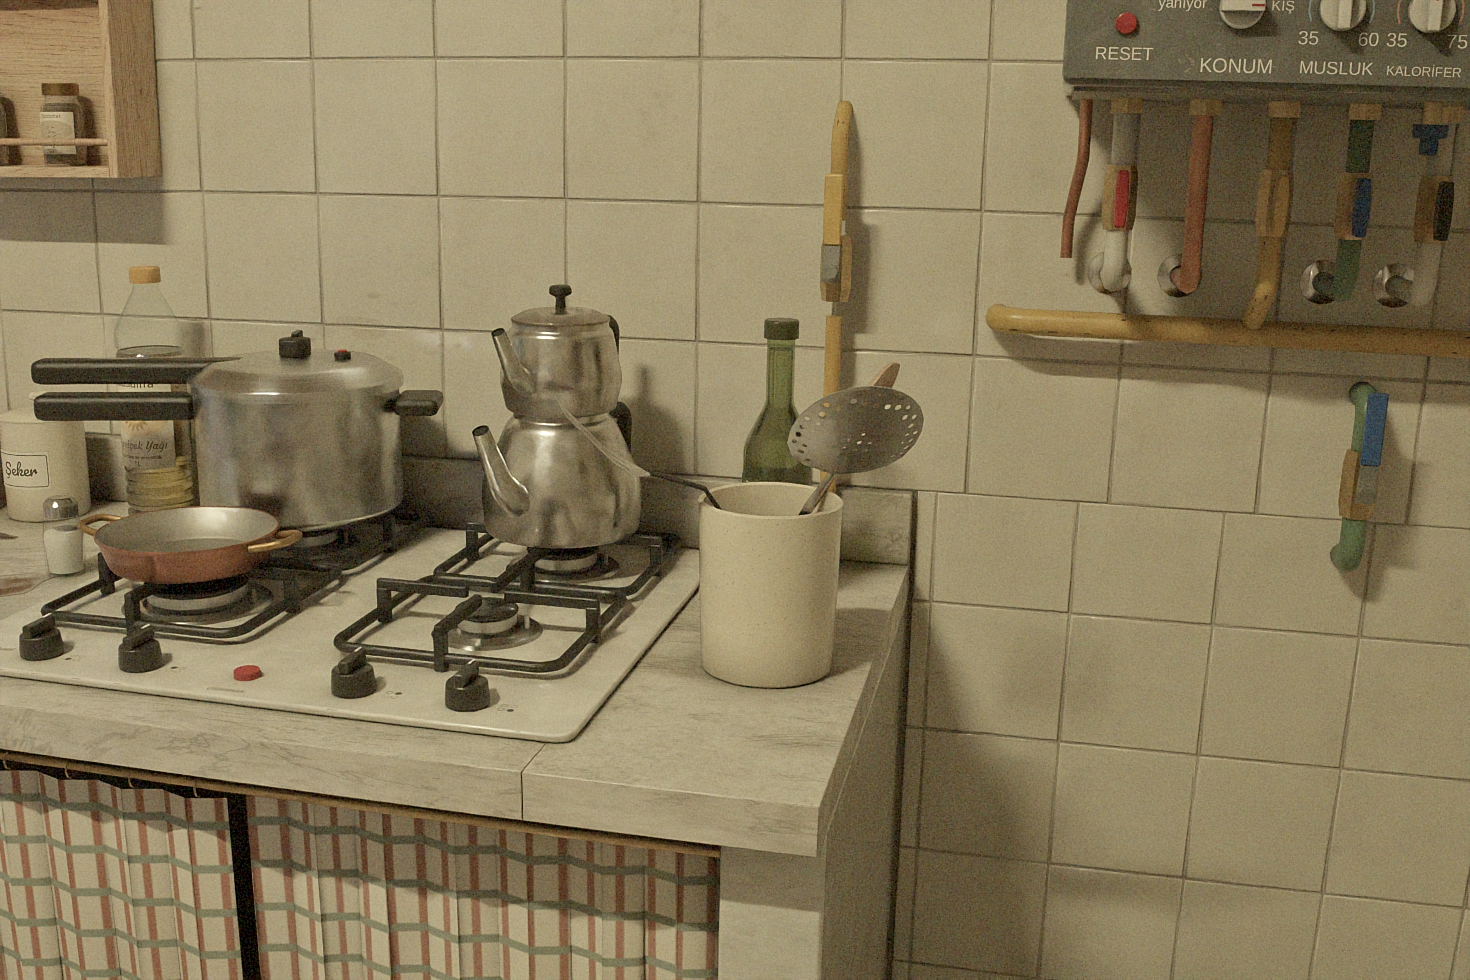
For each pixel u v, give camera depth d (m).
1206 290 1.440
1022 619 1.563
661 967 1.134
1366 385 1.404
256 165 1.640
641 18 1.503
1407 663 1.480
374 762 1.065
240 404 1.425
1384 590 1.469
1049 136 1.439
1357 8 1.078
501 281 1.606
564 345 1.395
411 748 1.073
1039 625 1.560
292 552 1.526
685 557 1.548
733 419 1.583
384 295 1.642
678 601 1.401
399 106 1.585
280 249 1.658
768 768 1.052
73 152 1.630
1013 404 1.511
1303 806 1.541
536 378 1.398
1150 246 1.442
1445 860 1.519
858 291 1.519
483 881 1.151
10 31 1.665
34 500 1.655
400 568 1.490
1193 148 1.300
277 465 1.437
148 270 1.595
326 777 1.078
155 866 1.195
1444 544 1.445
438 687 1.172
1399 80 1.090
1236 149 1.402
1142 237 1.442
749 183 1.518
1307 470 1.458
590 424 1.429
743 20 1.480
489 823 1.105
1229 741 1.542
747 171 1.516
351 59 1.587
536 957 1.149
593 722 1.128
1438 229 1.232
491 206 1.588
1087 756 1.582
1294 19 1.097
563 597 1.277
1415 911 1.540
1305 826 1.545
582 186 1.560
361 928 1.192
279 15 1.591
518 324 1.413
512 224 1.588
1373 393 1.353
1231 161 1.406
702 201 1.535
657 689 1.199
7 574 1.468
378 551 1.506
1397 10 1.079
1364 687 1.496
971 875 1.647
